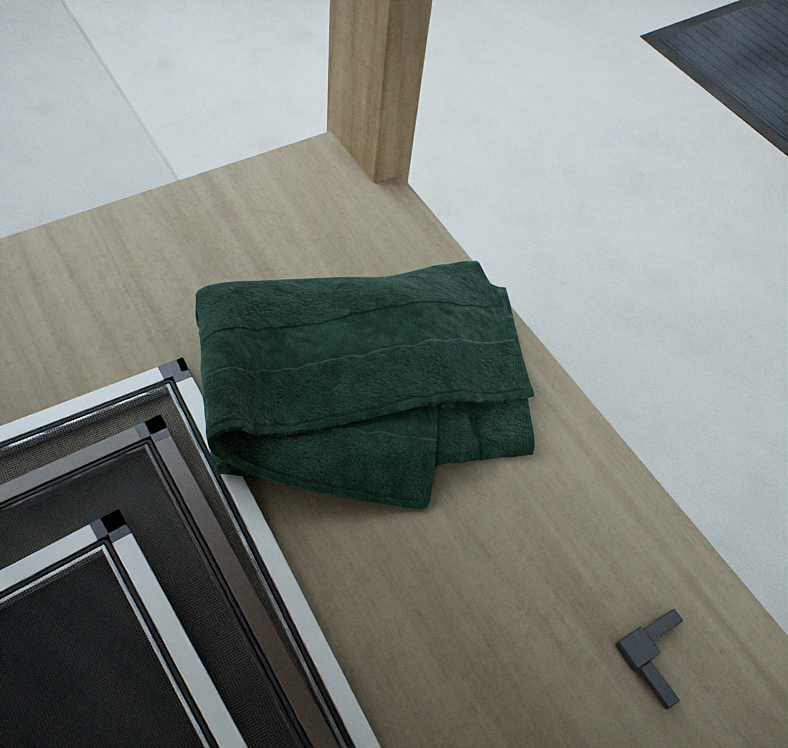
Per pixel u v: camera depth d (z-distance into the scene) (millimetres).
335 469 529
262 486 540
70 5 1198
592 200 1064
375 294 590
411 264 660
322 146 729
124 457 526
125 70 1127
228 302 568
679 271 1007
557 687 484
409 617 500
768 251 1040
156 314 610
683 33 1291
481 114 1142
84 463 520
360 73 649
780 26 1325
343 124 714
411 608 503
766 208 1085
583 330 941
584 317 952
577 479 563
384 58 607
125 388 563
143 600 467
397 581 512
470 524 538
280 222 673
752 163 1134
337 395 552
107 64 1131
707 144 1149
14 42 1140
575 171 1092
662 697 479
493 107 1153
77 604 471
